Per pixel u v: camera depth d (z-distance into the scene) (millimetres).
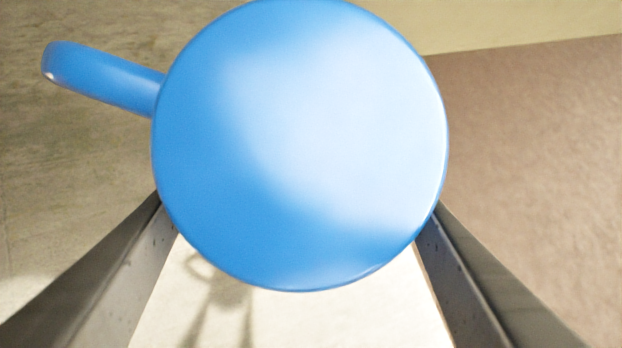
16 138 355
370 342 372
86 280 67
